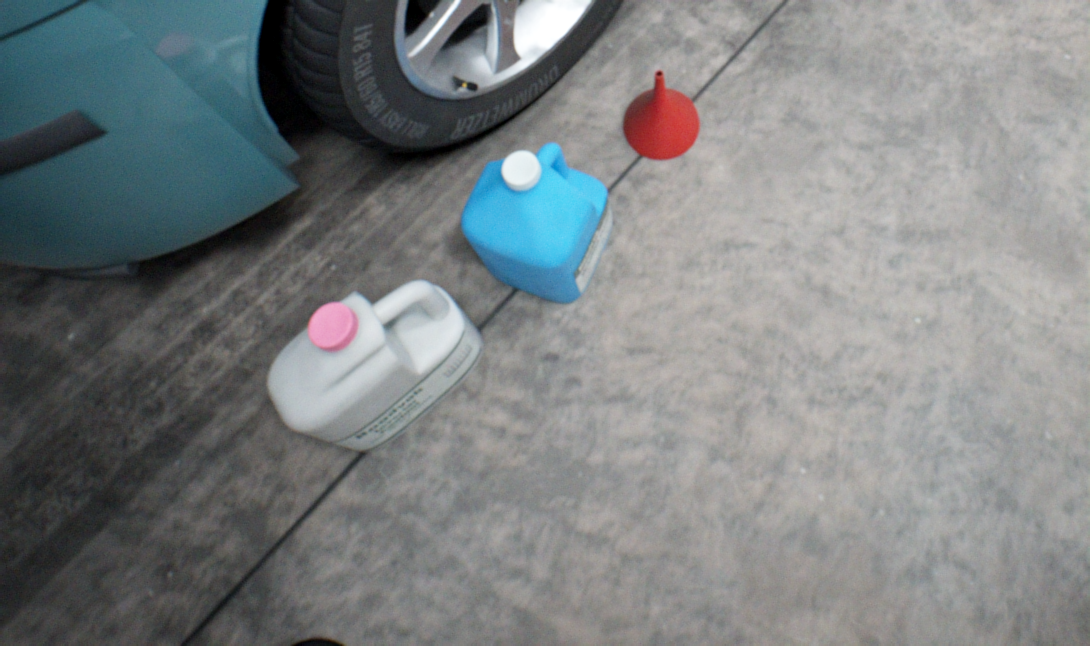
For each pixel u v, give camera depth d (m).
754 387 1.006
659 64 1.284
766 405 0.994
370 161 1.182
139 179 0.763
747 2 1.357
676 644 0.857
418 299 0.849
